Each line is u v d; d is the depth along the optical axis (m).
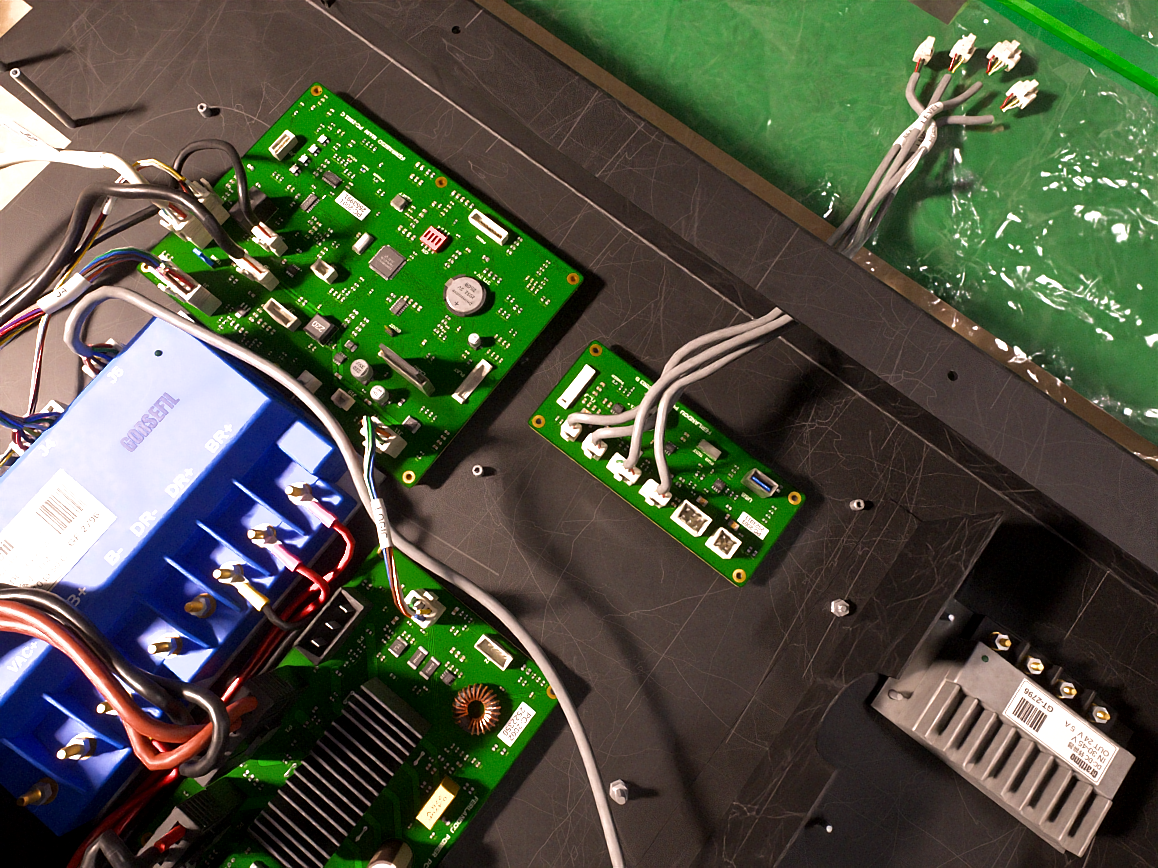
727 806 0.346
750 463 0.370
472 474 0.380
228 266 0.391
